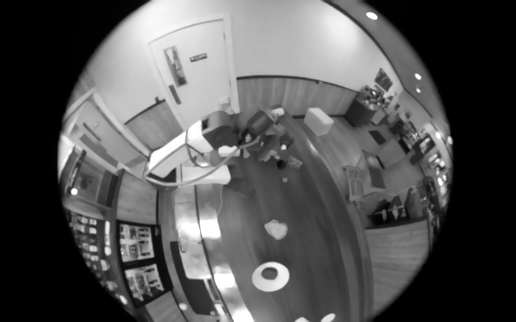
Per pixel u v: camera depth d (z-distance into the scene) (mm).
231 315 163
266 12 448
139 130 1344
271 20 569
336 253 321
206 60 959
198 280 803
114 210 461
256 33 752
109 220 373
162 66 735
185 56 782
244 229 422
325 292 202
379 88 1583
